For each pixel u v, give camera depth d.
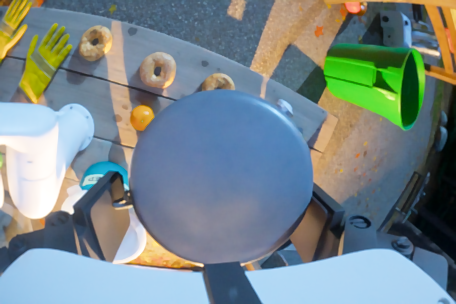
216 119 0.071
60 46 0.327
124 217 0.090
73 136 0.339
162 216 0.071
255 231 0.074
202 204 0.071
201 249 0.073
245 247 0.075
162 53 0.440
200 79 0.518
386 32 1.649
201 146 0.071
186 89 0.515
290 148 0.075
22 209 0.169
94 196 0.065
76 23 0.332
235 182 0.072
